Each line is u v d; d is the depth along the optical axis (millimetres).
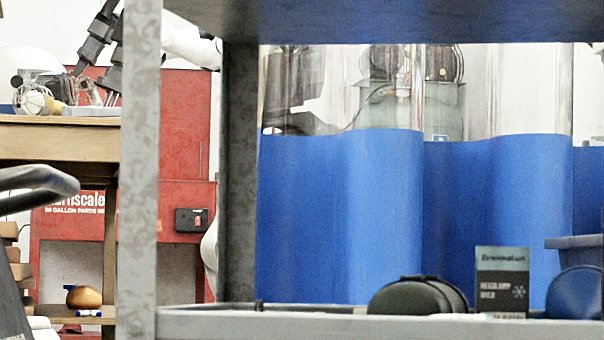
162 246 7977
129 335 1552
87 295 5032
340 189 2908
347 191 2869
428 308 1585
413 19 1718
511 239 2869
